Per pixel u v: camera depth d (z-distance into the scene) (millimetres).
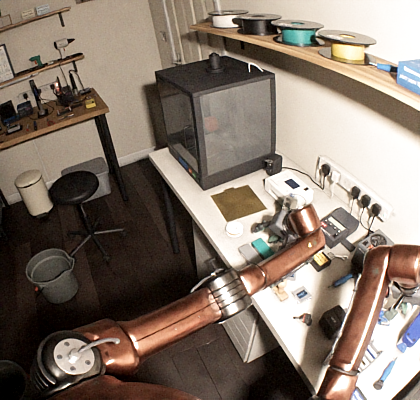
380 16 624
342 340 458
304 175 1322
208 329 1638
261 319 1097
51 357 403
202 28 1326
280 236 919
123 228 2483
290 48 851
